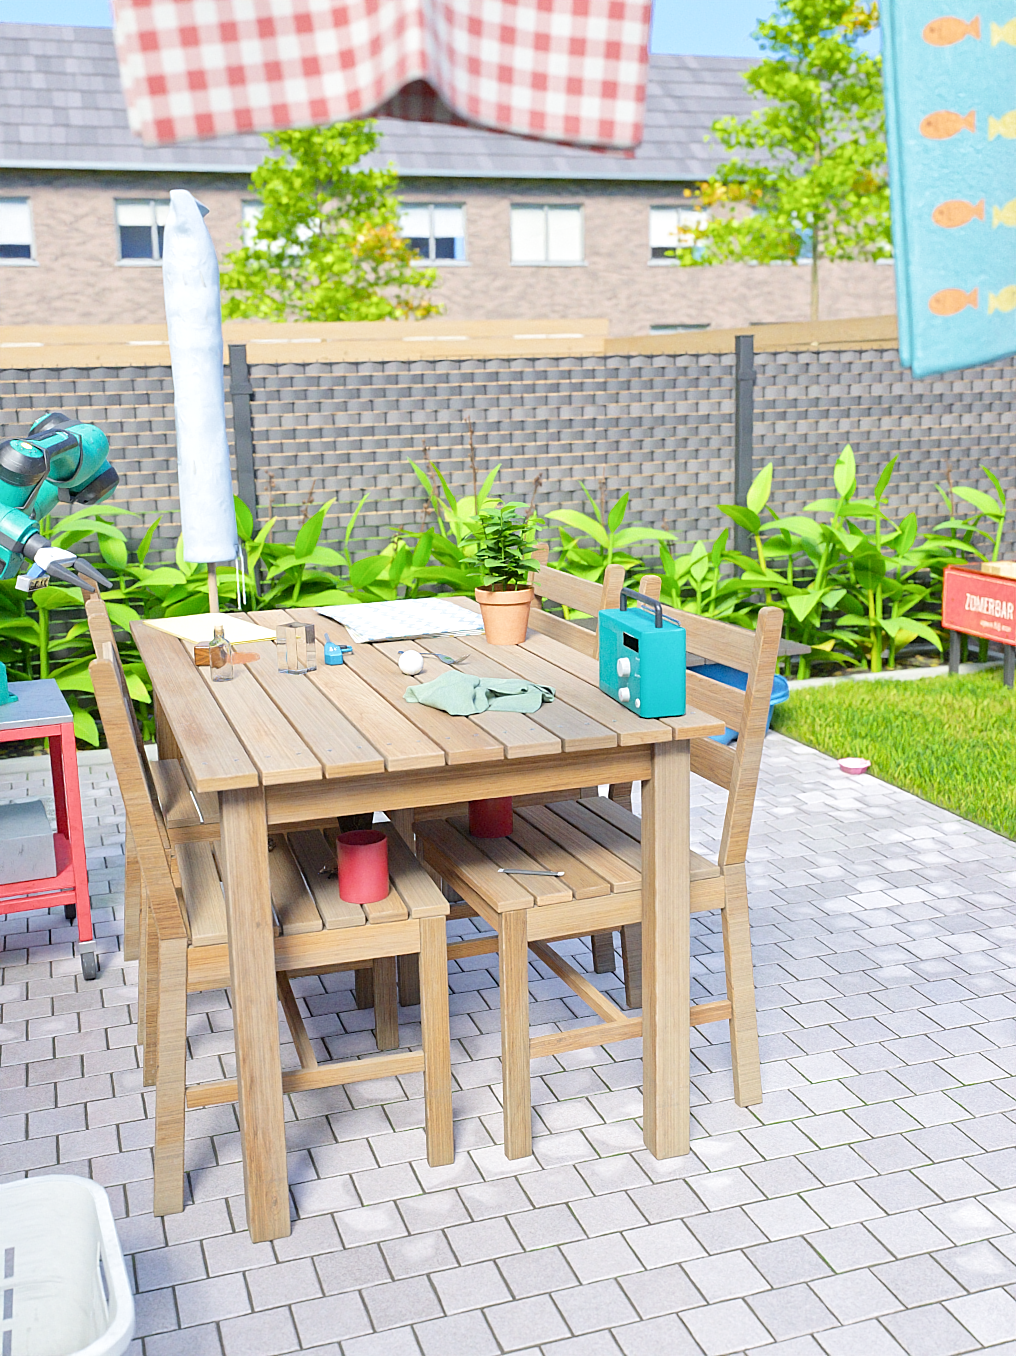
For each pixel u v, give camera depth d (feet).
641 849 7.513
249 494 17.399
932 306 4.238
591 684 8.130
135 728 8.218
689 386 18.985
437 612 10.449
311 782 6.745
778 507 19.746
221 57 3.525
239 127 3.582
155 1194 7.278
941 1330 6.315
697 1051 8.920
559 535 18.848
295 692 8.070
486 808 8.399
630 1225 7.130
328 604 17.053
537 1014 9.485
